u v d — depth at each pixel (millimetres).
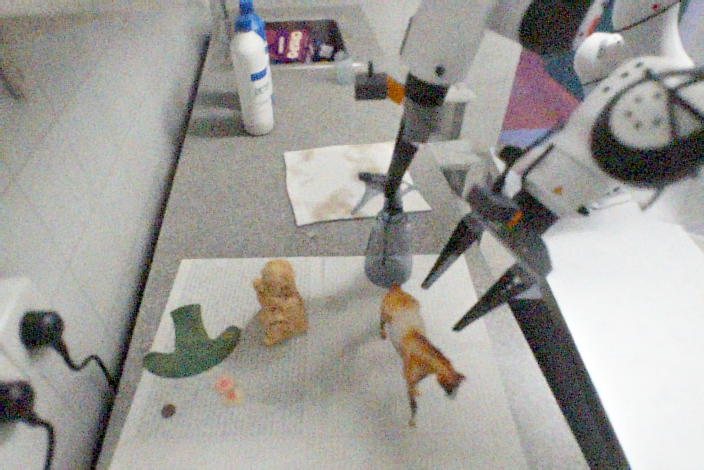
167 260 849
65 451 601
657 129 364
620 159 388
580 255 1057
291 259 851
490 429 614
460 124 2413
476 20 514
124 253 847
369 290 795
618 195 1208
